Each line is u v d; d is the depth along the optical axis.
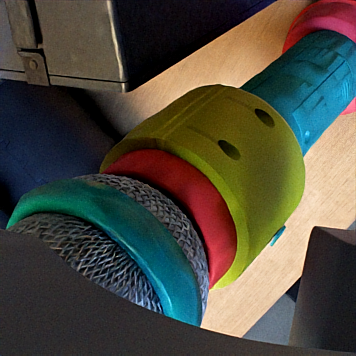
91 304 0.089
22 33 0.273
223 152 0.229
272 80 0.288
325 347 0.144
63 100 0.428
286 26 0.365
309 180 0.400
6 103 0.409
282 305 1.486
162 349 0.081
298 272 0.436
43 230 0.192
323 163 0.390
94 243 0.190
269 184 0.238
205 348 0.082
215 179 0.225
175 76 0.419
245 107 0.248
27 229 0.194
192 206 0.217
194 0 0.291
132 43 0.261
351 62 0.322
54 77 0.282
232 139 0.234
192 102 0.249
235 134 0.237
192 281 0.197
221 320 0.494
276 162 0.243
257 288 0.461
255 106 0.250
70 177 0.406
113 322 0.085
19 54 0.287
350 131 0.372
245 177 0.229
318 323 0.150
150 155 0.229
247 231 0.228
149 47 0.270
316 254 0.159
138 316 0.087
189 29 0.291
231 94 0.254
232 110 0.245
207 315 0.500
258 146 0.239
